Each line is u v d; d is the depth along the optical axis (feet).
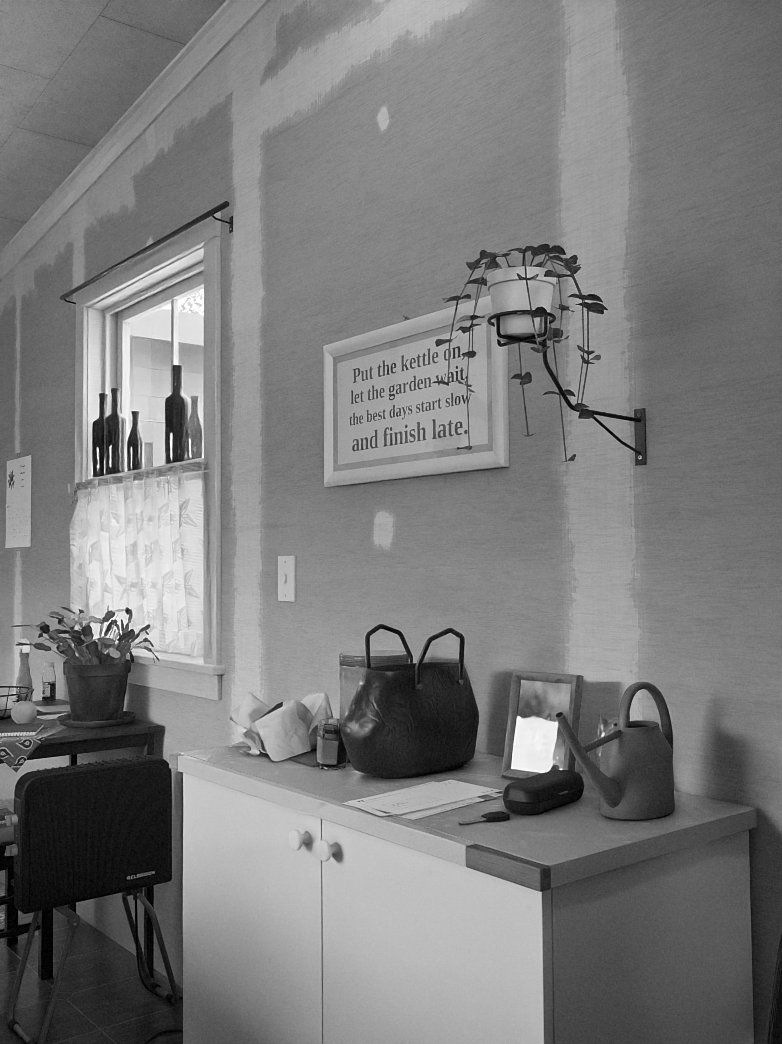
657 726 4.869
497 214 6.517
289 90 8.504
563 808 4.953
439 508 6.894
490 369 6.493
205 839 6.241
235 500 9.054
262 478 8.702
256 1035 5.727
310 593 8.090
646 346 5.576
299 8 8.411
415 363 7.081
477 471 6.608
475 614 6.593
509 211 6.432
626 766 4.713
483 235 6.614
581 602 5.897
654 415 5.523
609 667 5.726
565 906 4.141
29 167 11.640
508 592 6.363
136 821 9.179
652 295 5.552
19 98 10.260
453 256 6.840
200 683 9.390
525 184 6.327
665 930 4.534
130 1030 8.759
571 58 6.052
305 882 5.379
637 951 4.409
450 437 6.778
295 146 8.412
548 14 6.207
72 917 8.493
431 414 6.935
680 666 5.357
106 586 10.956
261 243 8.803
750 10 5.119
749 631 5.045
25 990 9.606
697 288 5.327
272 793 5.525
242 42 9.142
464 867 4.422
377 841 4.905
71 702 10.016
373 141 7.571
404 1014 4.717
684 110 5.416
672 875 4.582
